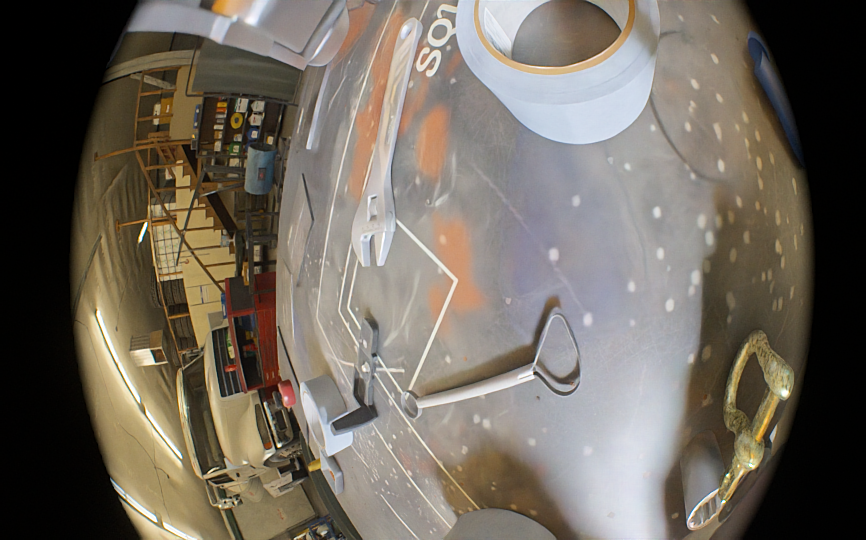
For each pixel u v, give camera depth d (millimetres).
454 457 188
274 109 3496
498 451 158
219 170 2114
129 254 1974
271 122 3584
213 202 3395
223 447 2080
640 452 90
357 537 810
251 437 2262
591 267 114
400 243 208
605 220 107
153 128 2658
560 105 77
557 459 128
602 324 111
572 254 121
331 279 305
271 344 2255
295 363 501
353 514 419
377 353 246
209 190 3059
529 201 135
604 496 103
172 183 2704
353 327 275
